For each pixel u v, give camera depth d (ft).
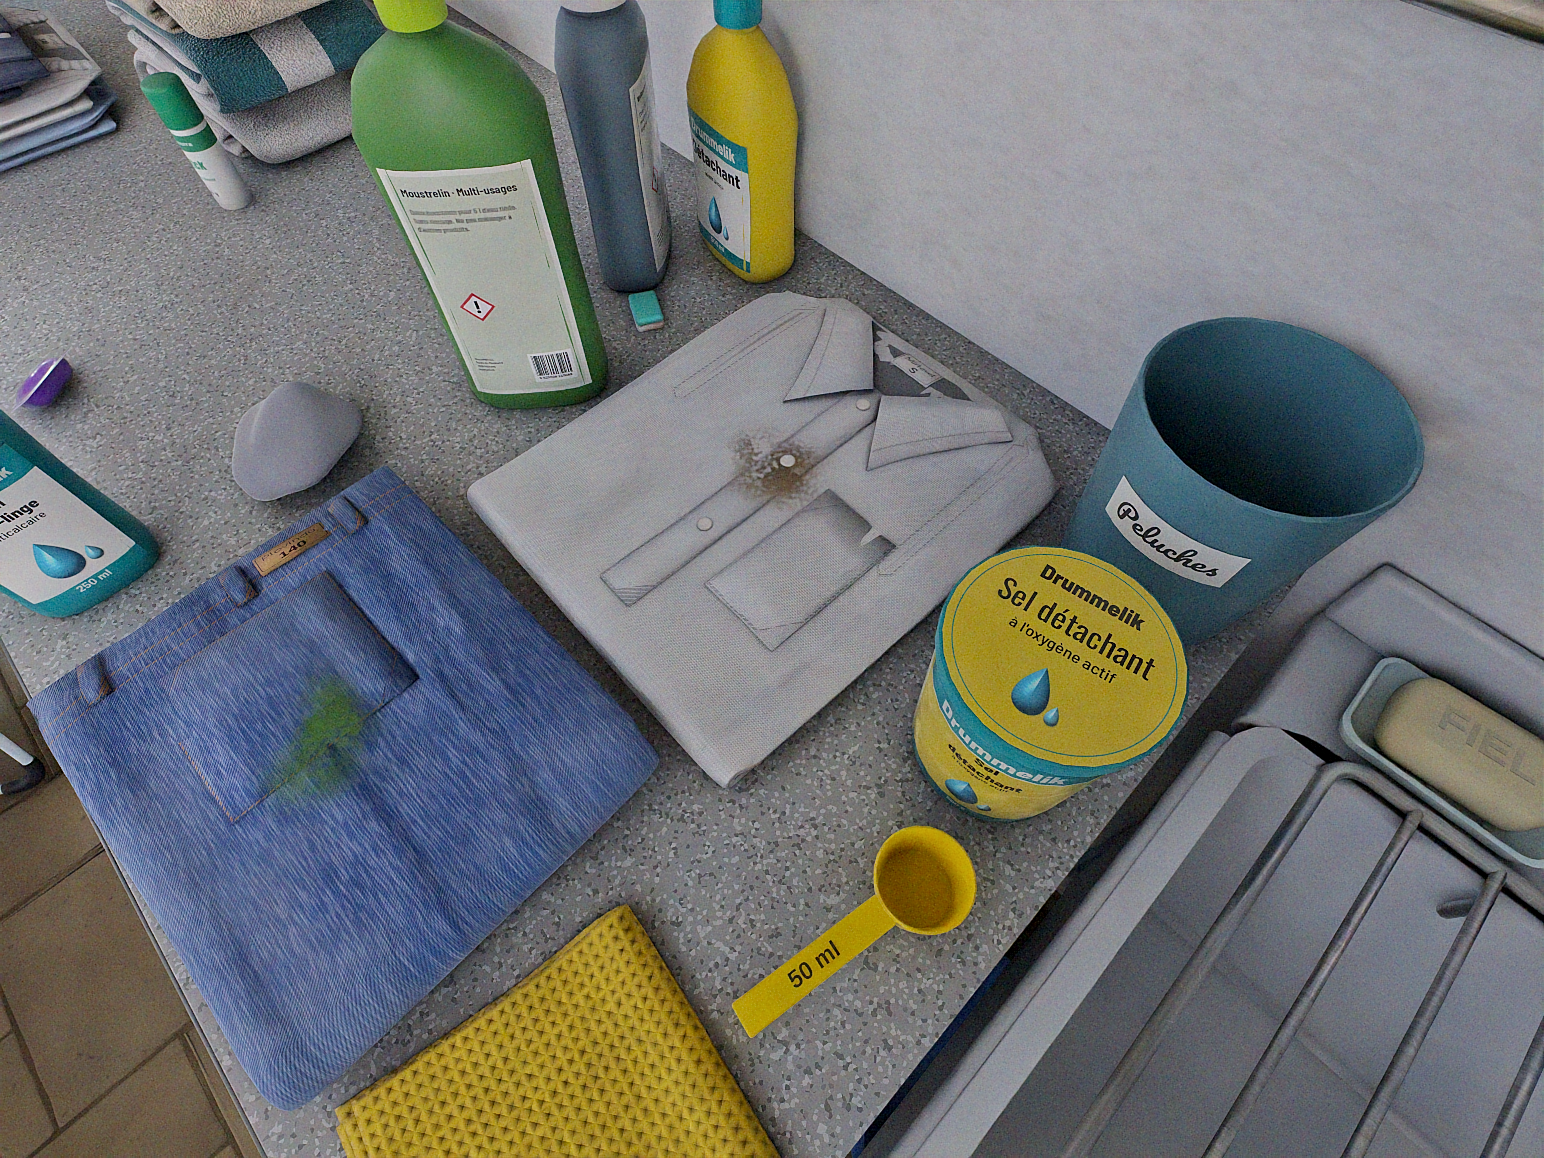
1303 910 1.736
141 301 2.049
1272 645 1.860
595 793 1.277
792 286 2.076
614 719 1.353
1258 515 1.110
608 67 1.578
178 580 1.615
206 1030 1.204
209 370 1.921
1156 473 1.198
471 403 1.865
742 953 1.257
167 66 2.232
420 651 1.407
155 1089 3.623
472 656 1.407
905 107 1.689
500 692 1.369
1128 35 1.286
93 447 1.797
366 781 1.290
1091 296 1.639
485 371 1.735
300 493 1.729
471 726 1.330
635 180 1.794
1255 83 1.199
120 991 3.829
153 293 2.065
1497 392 1.214
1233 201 1.324
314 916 1.183
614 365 1.928
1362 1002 1.770
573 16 1.573
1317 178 1.215
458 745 1.315
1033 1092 1.951
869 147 1.830
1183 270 1.461
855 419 1.726
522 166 1.351
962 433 1.708
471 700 1.355
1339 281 1.281
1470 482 1.322
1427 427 1.319
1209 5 1.181
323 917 1.182
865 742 1.436
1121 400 1.745
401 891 1.202
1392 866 1.358
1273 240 1.316
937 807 1.376
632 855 1.335
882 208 1.917
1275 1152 1.889
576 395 1.827
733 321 1.897
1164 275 1.494
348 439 1.721
